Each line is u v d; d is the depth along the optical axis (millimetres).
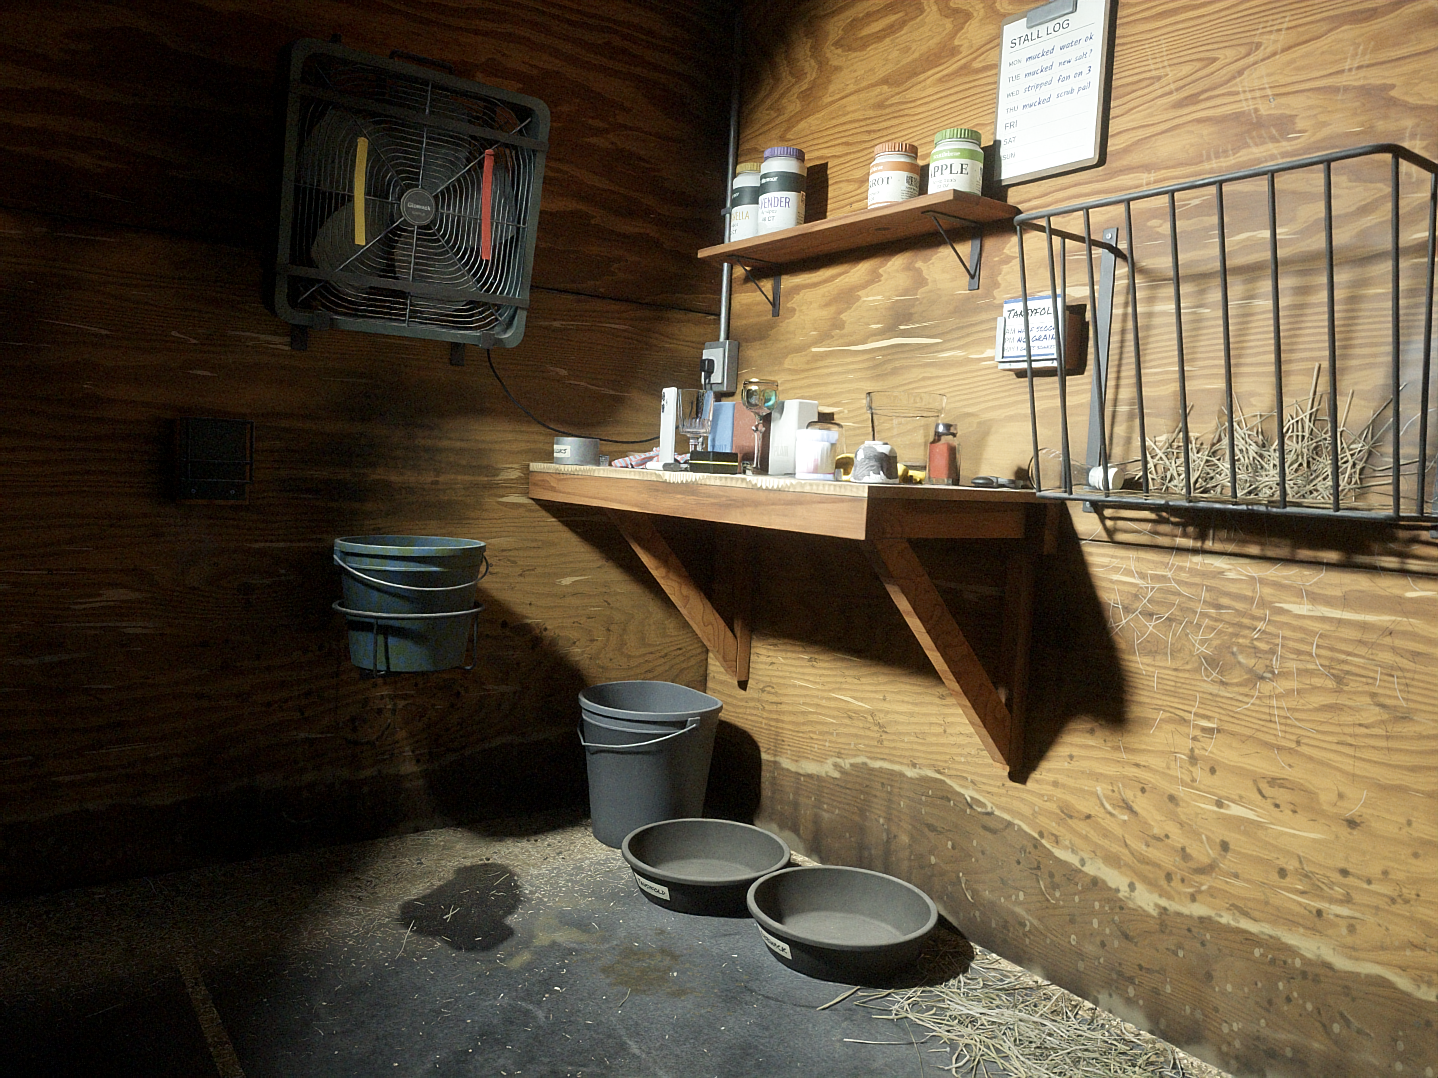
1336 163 1455
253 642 2171
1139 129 1699
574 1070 1513
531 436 2490
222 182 2062
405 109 2006
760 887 2000
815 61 2349
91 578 1993
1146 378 1690
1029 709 1878
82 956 1773
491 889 2125
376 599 2041
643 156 2597
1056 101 1808
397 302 2219
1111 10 1740
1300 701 1496
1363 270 1427
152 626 2060
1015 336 1845
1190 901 1631
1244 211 1560
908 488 1603
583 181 2510
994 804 1943
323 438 2216
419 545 2298
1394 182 1189
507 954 1853
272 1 2085
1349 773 1443
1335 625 1457
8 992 1646
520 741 2545
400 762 2376
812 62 2357
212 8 2026
